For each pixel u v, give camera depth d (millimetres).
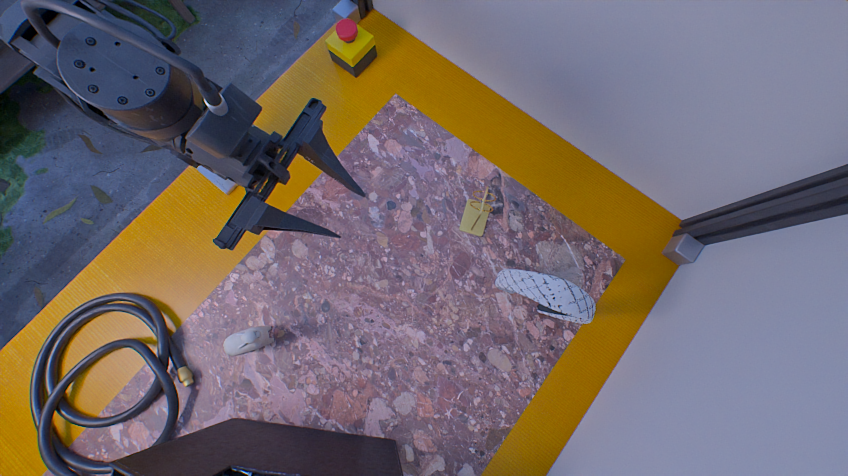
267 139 301
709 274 521
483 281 599
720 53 376
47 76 265
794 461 275
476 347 575
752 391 343
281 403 554
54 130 1638
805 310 352
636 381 501
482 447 542
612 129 562
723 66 384
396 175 641
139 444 540
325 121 665
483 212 622
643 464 396
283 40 1755
